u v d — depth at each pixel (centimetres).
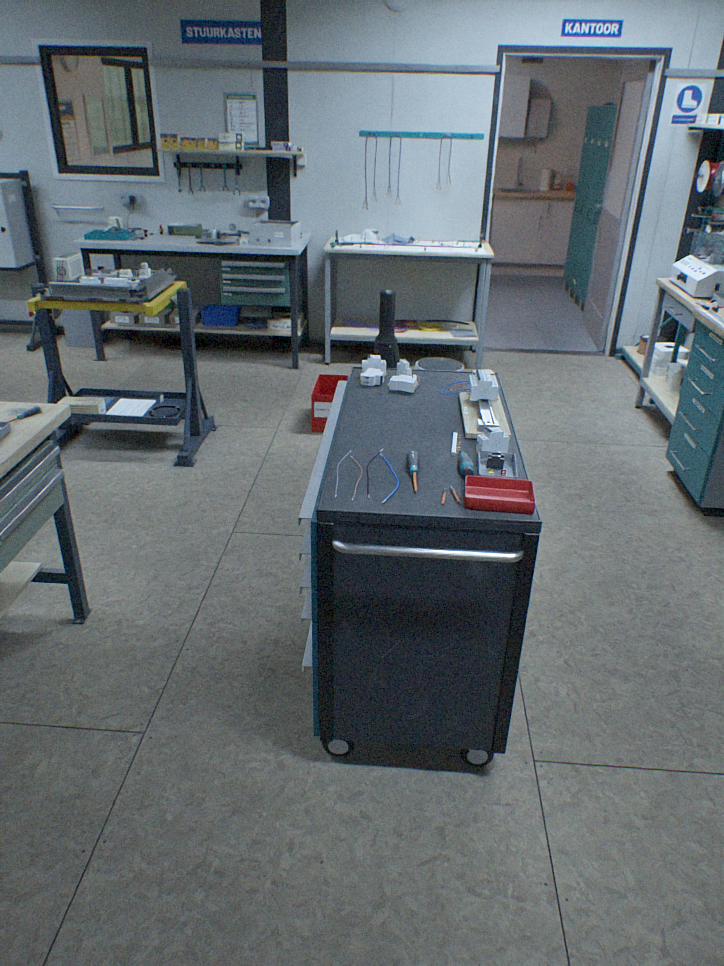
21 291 598.9
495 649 192.9
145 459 403.6
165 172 547.4
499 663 195.0
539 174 857.0
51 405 243.8
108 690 246.0
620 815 206.5
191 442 408.5
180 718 235.5
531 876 189.6
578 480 391.3
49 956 169.6
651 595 300.1
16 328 613.3
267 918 178.5
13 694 243.5
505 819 204.6
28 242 563.8
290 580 304.5
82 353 567.6
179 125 531.7
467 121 516.8
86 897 182.3
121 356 563.0
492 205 822.5
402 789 212.8
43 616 280.2
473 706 202.8
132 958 169.6
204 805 206.7
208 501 362.8
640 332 577.0
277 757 222.3
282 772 217.4
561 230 830.1
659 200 531.5
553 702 245.1
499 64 498.6
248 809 205.8
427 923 178.2
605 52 490.9
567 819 205.0
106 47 513.6
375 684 201.7
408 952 172.0
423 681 199.9
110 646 265.7
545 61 803.8
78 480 379.9
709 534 344.2
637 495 377.5
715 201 525.2
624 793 213.1
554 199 814.7
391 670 198.9
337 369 545.8
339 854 194.0
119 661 258.7
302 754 223.5
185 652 263.6
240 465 399.3
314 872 189.4
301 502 363.8
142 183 552.3
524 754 225.2
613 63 800.0
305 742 227.7
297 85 514.1
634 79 547.8
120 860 191.3
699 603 295.9
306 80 512.3
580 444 433.1
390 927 177.1
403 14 489.9
